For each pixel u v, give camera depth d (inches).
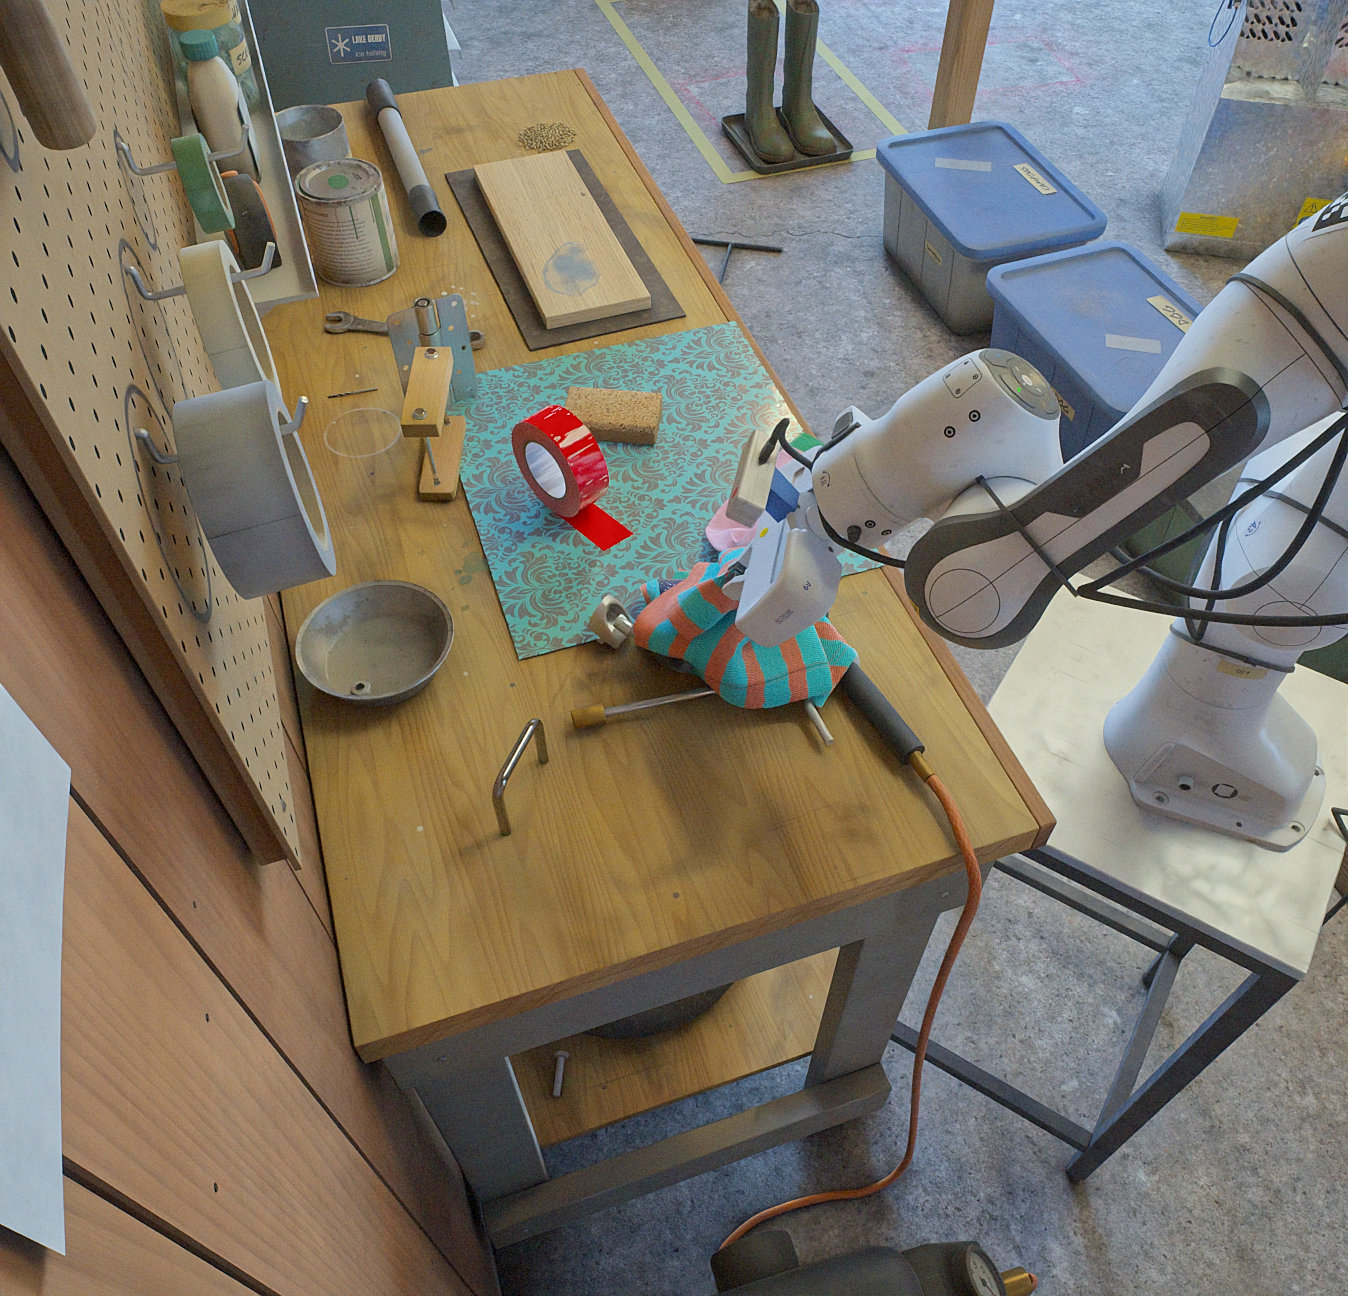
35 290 17.77
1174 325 98.73
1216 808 45.37
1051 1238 63.33
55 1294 12.08
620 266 58.84
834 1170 65.52
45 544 18.36
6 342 15.77
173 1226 15.99
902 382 110.72
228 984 22.42
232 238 38.61
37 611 17.14
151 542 21.09
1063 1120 62.26
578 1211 57.84
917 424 32.29
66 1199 12.93
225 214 30.28
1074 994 72.14
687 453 51.02
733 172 135.52
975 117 144.27
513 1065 59.94
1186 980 72.75
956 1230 63.57
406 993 35.38
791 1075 68.90
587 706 41.42
